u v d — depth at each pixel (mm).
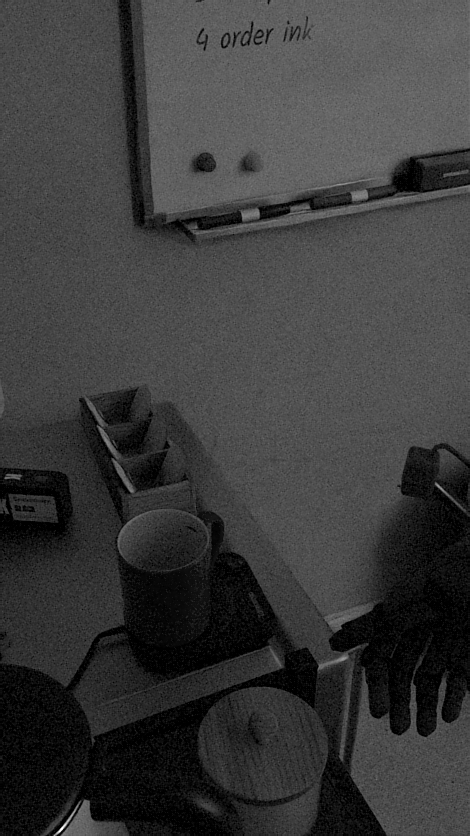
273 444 1481
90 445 1026
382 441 1587
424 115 1234
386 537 1745
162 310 1250
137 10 1000
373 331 1434
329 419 1503
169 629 733
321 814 624
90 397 1038
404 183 1286
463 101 1248
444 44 1186
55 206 1104
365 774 1593
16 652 775
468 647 601
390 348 1470
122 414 1067
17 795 399
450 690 590
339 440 1540
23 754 416
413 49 1172
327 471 1571
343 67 1145
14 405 1236
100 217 1136
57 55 1008
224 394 1379
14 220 1092
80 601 825
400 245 1360
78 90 1039
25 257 1124
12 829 387
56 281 1160
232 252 1245
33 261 1132
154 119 1081
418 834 1498
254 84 1108
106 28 1014
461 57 1208
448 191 1244
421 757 1621
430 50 1183
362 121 1199
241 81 1099
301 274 1314
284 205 1175
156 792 416
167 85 1064
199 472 993
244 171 1168
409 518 1742
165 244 1195
